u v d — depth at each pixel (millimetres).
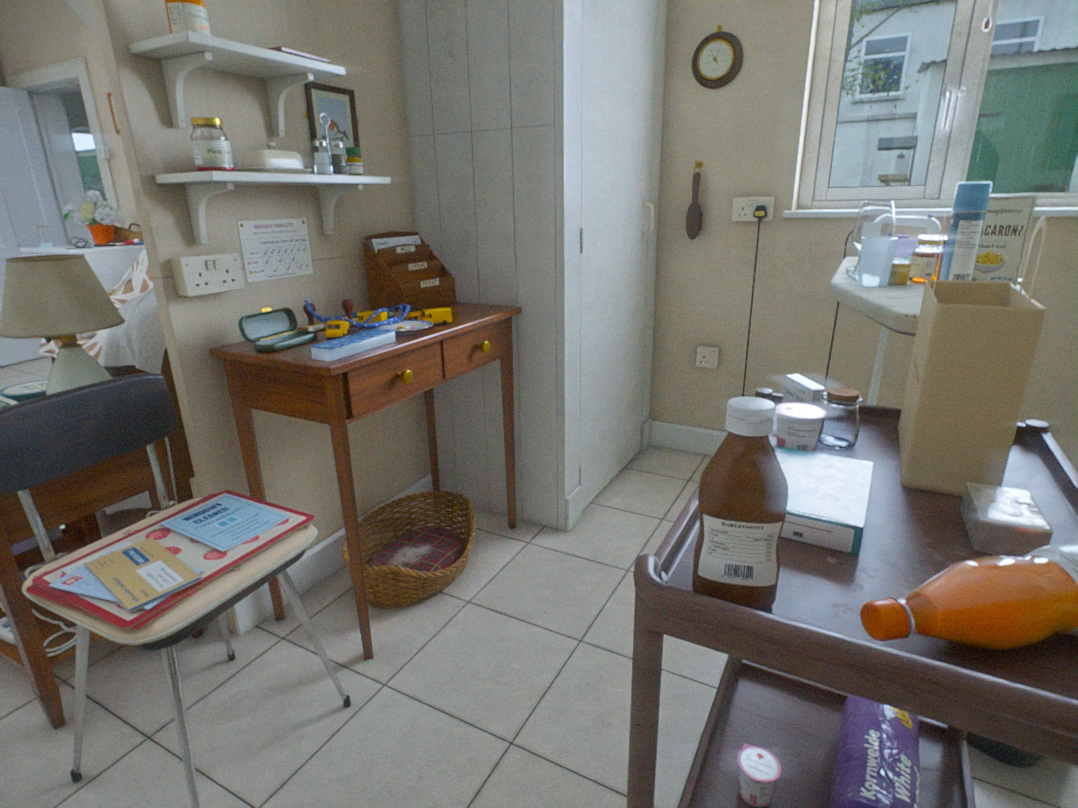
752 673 1292
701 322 2571
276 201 1559
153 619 953
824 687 1227
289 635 1624
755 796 1003
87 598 996
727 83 2257
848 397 894
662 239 2548
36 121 4579
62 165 4762
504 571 1886
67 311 1286
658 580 499
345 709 1383
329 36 1632
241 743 1301
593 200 1939
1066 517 714
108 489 1371
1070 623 493
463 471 2257
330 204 1663
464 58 1780
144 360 1494
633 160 2197
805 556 647
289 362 1300
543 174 1767
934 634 487
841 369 2362
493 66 1745
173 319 1368
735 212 2345
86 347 3160
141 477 1432
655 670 586
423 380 1557
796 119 2193
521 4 1655
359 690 1436
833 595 584
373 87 1794
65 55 4122
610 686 1434
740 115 2275
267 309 1441
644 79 2183
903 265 1349
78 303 1302
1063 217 1923
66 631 1418
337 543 1899
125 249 3774
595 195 1948
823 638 431
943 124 2075
